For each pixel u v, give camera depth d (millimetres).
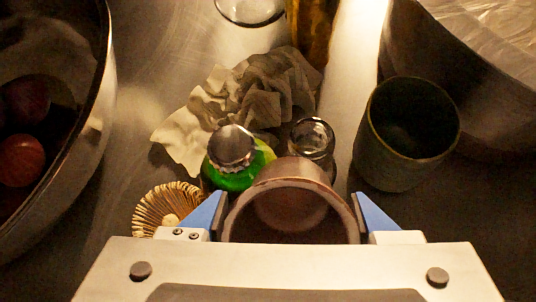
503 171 339
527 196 326
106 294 81
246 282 85
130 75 421
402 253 92
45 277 321
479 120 282
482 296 76
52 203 271
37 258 330
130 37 449
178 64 422
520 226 314
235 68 409
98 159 319
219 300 63
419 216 327
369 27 430
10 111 351
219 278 87
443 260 88
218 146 191
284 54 346
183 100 399
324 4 307
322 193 123
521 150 295
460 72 261
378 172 299
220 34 438
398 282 83
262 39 430
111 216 346
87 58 418
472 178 339
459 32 219
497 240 310
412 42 296
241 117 341
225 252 95
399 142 352
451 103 276
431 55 279
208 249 96
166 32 447
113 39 450
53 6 415
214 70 392
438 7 230
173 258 93
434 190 337
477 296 76
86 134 284
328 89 394
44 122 400
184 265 91
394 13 319
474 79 254
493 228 316
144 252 95
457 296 77
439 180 341
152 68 423
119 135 386
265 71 335
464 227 319
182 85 408
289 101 350
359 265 89
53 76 429
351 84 395
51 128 395
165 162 368
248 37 433
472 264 86
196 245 98
